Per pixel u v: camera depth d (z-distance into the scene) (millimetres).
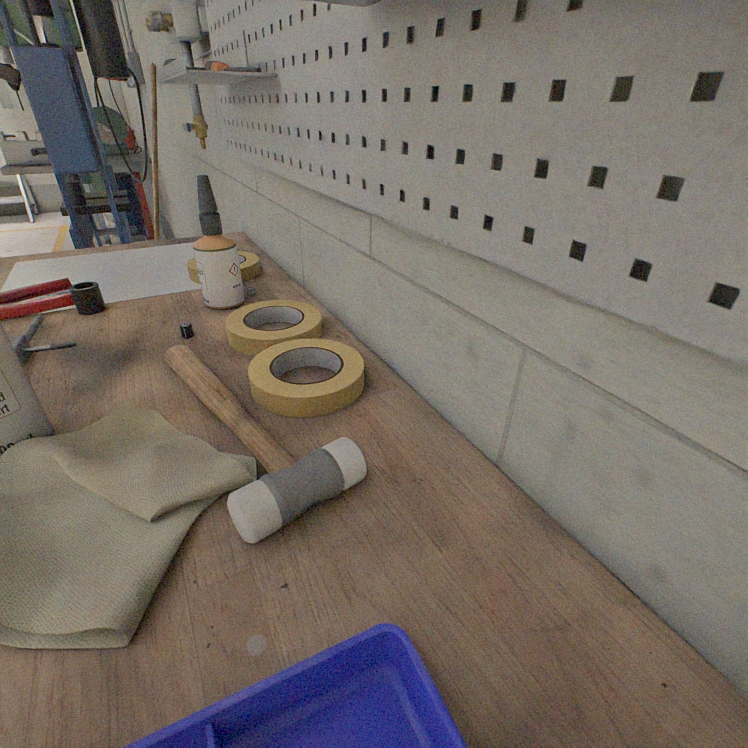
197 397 475
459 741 187
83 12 1910
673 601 265
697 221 188
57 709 230
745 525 218
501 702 234
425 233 368
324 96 473
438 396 450
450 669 247
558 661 251
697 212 187
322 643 259
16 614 263
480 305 357
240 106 775
